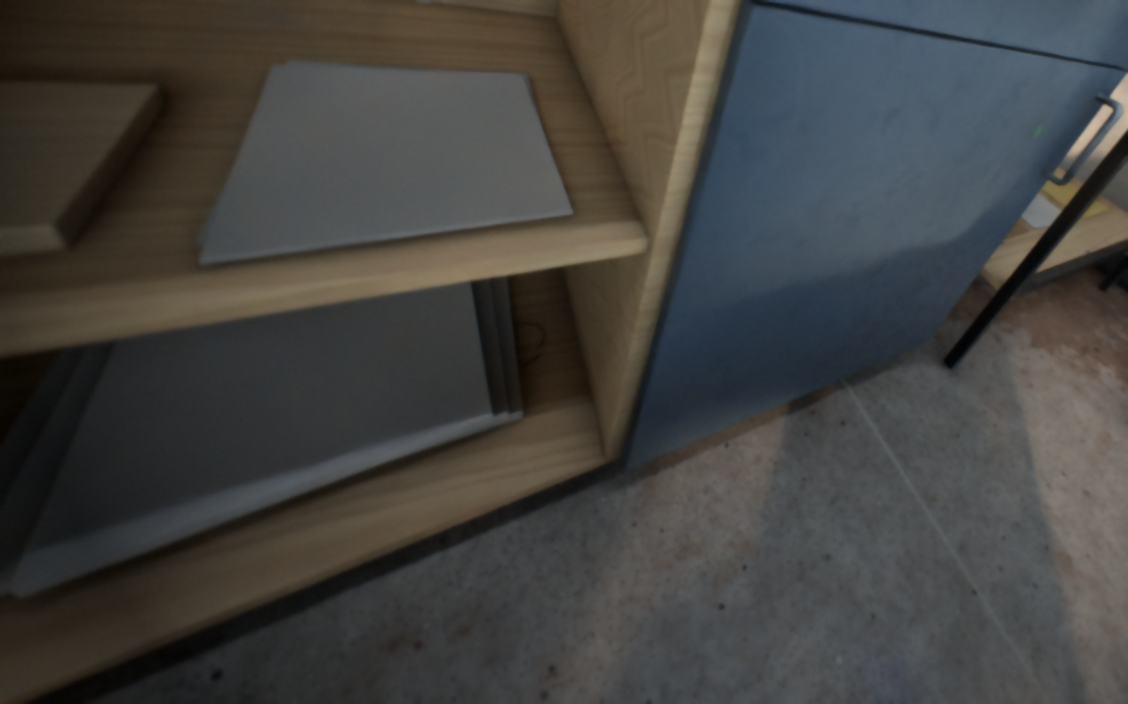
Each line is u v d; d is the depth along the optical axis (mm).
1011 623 658
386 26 548
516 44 612
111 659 358
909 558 686
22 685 336
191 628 382
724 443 739
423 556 533
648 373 478
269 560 419
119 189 290
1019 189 678
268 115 367
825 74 343
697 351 489
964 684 588
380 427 478
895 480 775
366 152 367
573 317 710
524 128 456
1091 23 496
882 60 365
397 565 521
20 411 448
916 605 641
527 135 448
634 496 643
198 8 465
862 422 844
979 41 435
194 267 266
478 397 529
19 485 387
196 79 385
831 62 339
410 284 309
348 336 539
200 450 424
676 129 337
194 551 410
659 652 528
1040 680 615
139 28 415
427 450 520
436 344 562
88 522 370
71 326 230
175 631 375
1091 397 1078
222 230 281
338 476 447
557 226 376
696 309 442
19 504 378
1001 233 754
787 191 404
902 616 626
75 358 478
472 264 324
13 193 252
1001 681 602
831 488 733
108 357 458
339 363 514
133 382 448
